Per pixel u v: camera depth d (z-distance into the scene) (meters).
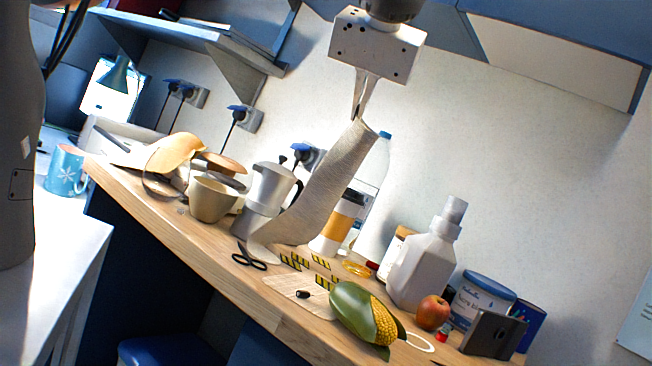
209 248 0.697
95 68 2.002
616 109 0.882
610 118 0.896
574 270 0.900
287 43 1.451
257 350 0.645
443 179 1.106
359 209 1.001
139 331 1.247
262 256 0.775
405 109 1.190
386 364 0.546
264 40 1.511
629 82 0.718
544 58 0.846
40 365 0.345
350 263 1.008
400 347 0.627
